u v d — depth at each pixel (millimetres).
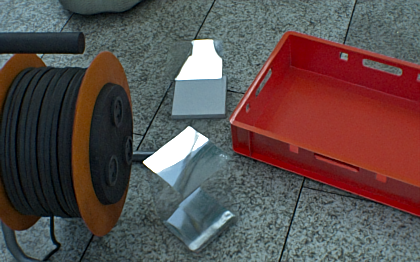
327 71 1178
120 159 919
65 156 799
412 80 1095
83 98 791
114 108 866
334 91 1160
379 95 1143
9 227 869
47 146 804
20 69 883
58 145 804
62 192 829
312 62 1181
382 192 982
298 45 1169
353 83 1167
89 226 833
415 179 1015
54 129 806
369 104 1131
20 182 829
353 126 1100
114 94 881
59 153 803
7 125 814
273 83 1154
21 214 898
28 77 855
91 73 818
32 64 922
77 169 779
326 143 1081
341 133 1092
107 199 863
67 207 849
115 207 941
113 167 879
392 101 1130
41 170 809
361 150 1064
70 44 754
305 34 1155
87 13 1352
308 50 1166
